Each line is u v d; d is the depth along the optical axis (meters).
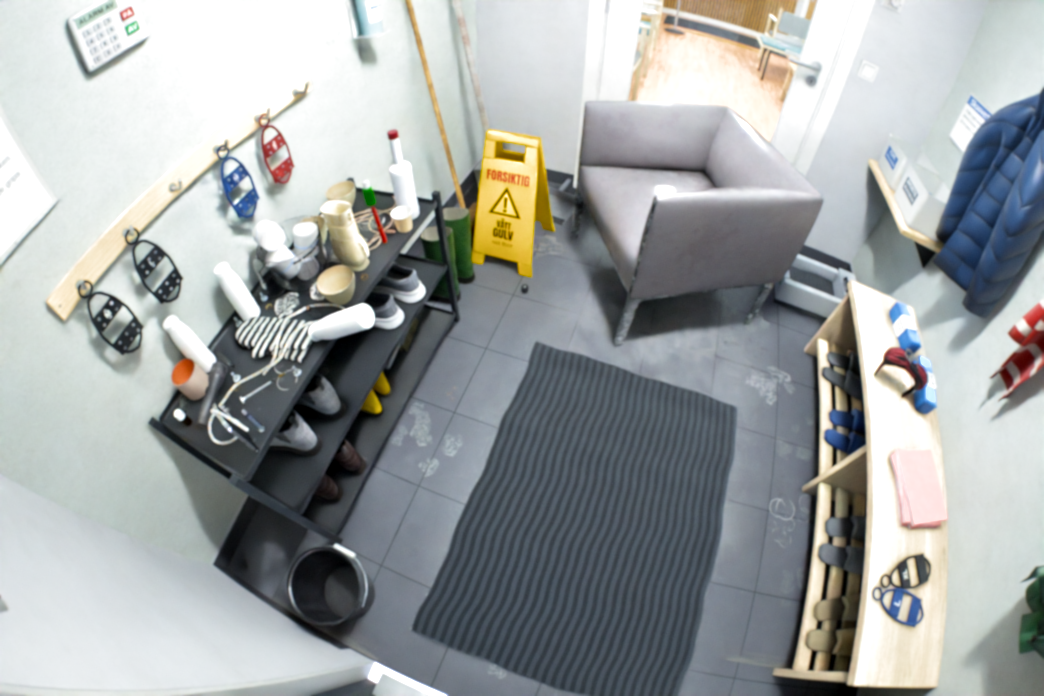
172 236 0.788
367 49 1.162
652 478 1.432
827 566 1.220
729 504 1.376
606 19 1.519
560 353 1.710
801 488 1.392
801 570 1.224
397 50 1.303
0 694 0.110
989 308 0.813
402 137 1.569
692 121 1.525
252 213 0.972
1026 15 0.472
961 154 1.012
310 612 1.039
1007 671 0.405
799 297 1.794
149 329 0.795
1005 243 0.659
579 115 1.976
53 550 0.411
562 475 1.444
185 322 0.901
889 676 0.648
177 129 0.690
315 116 1.093
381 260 1.162
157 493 0.896
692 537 1.314
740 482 1.419
